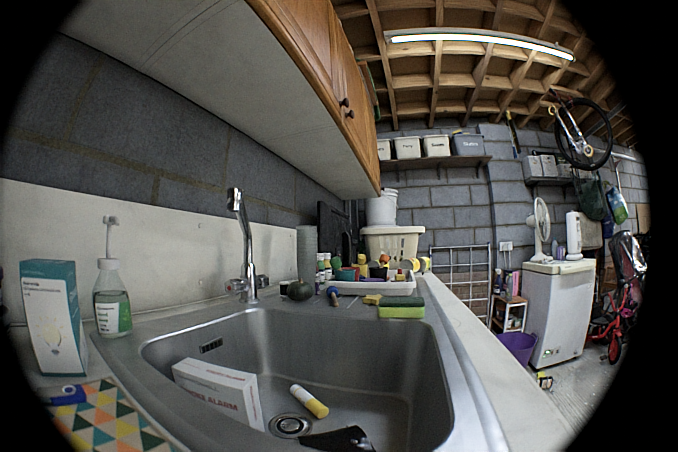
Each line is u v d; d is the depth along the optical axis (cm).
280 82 44.4
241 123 61.5
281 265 86.8
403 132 227.7
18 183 10.0
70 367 8.6
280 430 25.4
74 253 21.2
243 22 26.0
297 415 29.7
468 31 78.9
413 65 141.5
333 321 41.8
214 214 56.9
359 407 31.7
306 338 43.2
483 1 56.8
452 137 187.8
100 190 27.1
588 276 78.5
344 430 23.7
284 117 60.2
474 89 138.2
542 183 156.0
